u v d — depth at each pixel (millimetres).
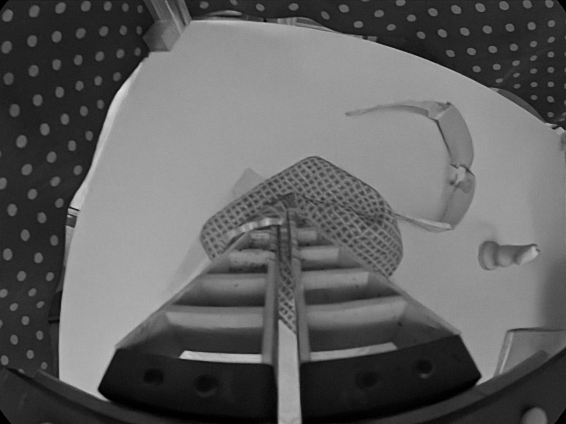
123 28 236
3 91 116
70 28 165
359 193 225
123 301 239
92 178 270
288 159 264
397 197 252
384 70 286
